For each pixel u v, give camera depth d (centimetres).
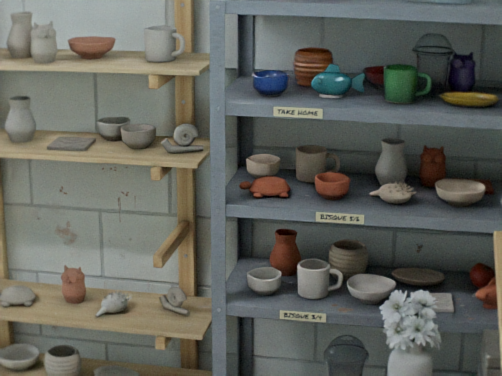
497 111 231.1
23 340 304.3
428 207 242.6
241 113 237.2
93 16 272.0
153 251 287.9
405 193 242.0
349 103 237.0
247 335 288.8
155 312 272.9
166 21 268.7
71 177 286.2
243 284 263.4
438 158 254.9
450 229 235.7
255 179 251.6
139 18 269.8
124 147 260.8
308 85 253.2
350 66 263.2
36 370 287.2
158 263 254.6
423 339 223.3
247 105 236.4
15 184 290.1
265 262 278.1
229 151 275.6
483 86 258.3
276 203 245.0
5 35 278.0
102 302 270.6
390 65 240.3
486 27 254.0
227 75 269.9
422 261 274.3
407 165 267.8
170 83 273.3
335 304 251.4
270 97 242.5
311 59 250.5
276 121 270.9
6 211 293.1
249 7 229.9
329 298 255.0
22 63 250.8
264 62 267.1
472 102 232.4
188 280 284.3
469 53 256.6
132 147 258.8
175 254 286.9
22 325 302.8
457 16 221.9
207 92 272.1
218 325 253.0
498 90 253.3
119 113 278.3
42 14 274.4
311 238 278.3
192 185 276.4
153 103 275.7
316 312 247.6
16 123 262.9
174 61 252.0
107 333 298.1
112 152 256.2
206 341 292.8
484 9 222.3
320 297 254.2
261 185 248.6
